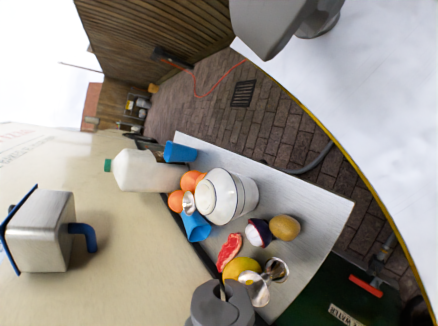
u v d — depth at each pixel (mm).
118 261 288
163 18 1125
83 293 176
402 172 111
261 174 297
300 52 229
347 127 170
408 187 104
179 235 470
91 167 714
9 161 378
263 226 238
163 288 267
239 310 105
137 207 542
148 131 4255
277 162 935
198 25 1193
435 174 80
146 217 504
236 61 1364
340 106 178
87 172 644
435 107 79
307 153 789
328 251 177
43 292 129
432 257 65
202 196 274
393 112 121
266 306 231
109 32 1398
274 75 275
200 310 107
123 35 1475
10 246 107
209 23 1134
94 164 766
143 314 193
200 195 274
